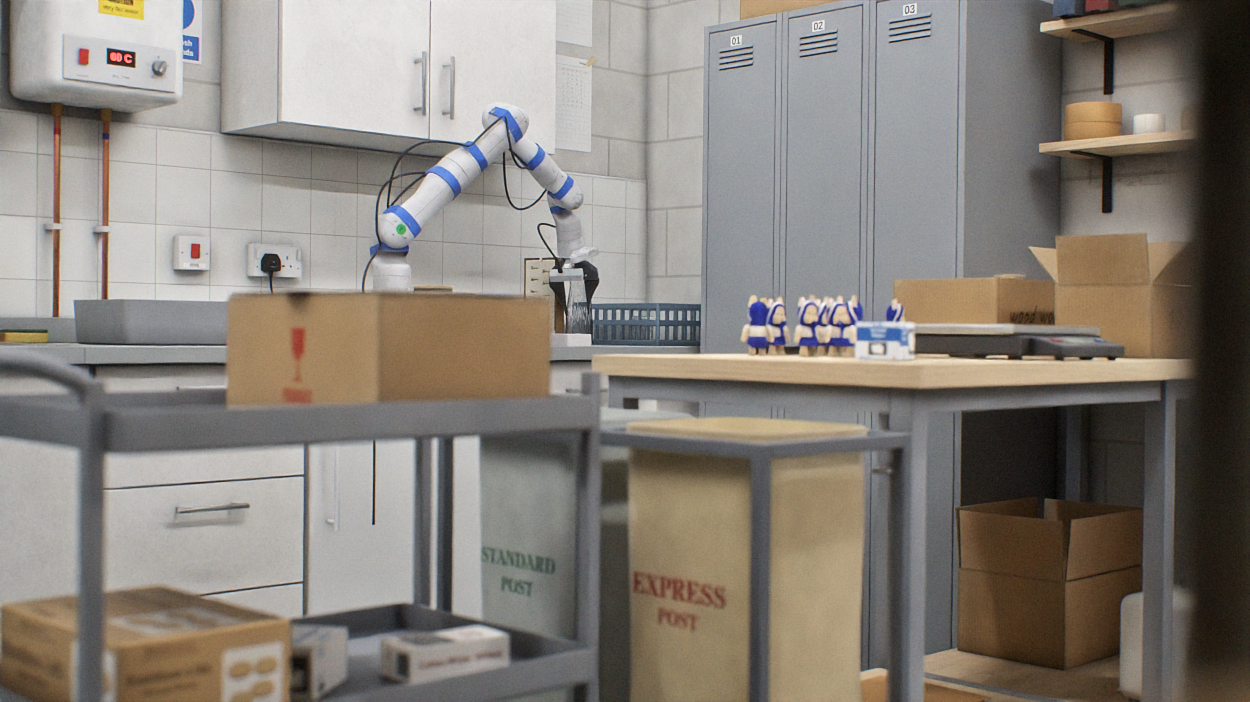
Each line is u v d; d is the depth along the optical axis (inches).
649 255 193.33
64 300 139.27
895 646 82.69
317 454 132.75
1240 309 14.57
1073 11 138.90
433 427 66.03
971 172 138.86
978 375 87.16
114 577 119.52
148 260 145.11
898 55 143.45
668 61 190.91
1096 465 147.61
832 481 80.03
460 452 144.12
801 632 78.42
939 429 139.96
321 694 69.19
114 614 64.40
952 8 139.03
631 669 82.72
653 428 81.10
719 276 160.32
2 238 135.15
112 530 119.35
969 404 89.37
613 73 189.45
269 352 72.05
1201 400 14.03
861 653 146.50
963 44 138.15
